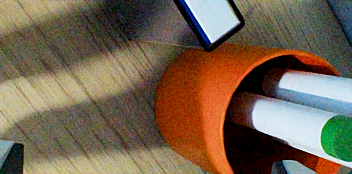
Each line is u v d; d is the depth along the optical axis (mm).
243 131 375
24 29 324
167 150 362
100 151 347
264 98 293
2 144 121
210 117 287
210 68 308
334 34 395
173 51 356
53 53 331
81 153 343
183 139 322
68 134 339
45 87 332
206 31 251
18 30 323
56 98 335
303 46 388
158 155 360
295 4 382
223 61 305
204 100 295
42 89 331
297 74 296
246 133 375
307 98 282
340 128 235
